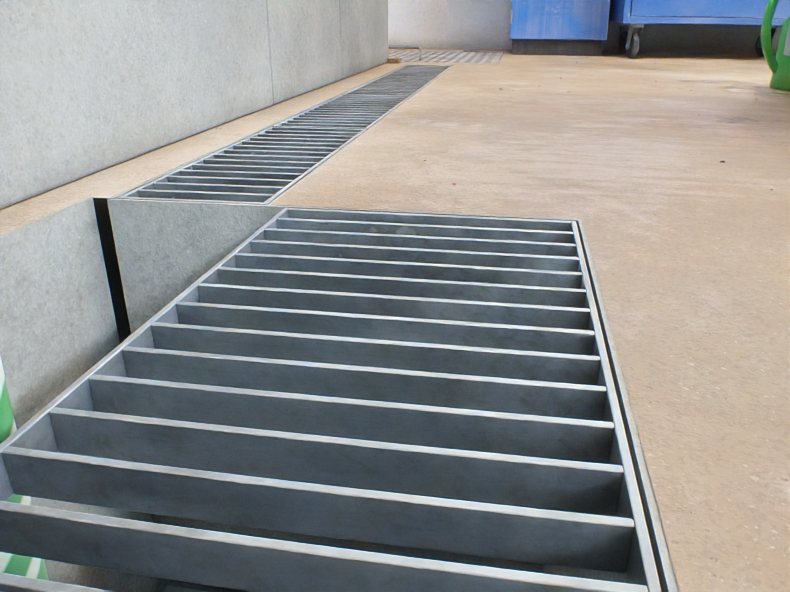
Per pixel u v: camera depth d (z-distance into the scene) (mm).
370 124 1014
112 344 670
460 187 648
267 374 331
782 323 365
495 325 365
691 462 253
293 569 216
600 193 626
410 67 2063
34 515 228
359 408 294
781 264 450
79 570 641
